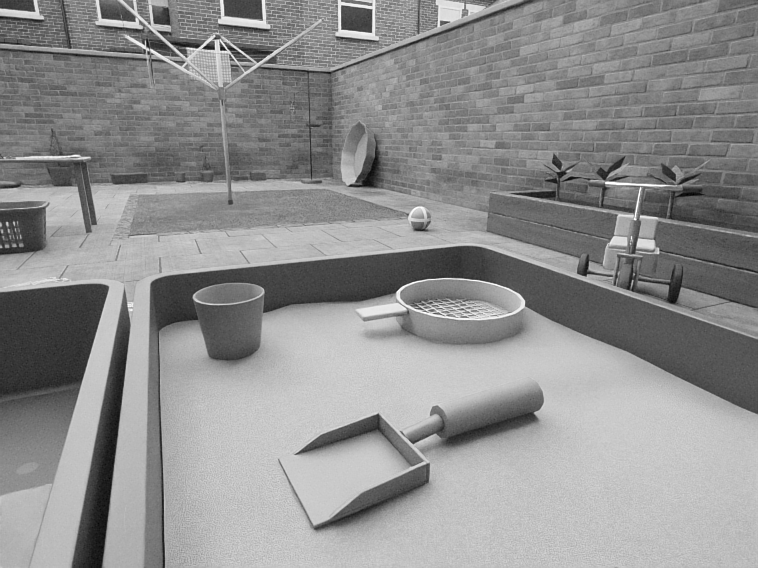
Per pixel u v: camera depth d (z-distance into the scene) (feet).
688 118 8.946
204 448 1.065
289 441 1.072
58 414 1.498
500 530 0.837
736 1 8.006
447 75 15.918
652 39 9.398
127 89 22.144
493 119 14.044
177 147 23.724
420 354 1.546
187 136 23.778
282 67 24.676
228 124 24.434
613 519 0.867
